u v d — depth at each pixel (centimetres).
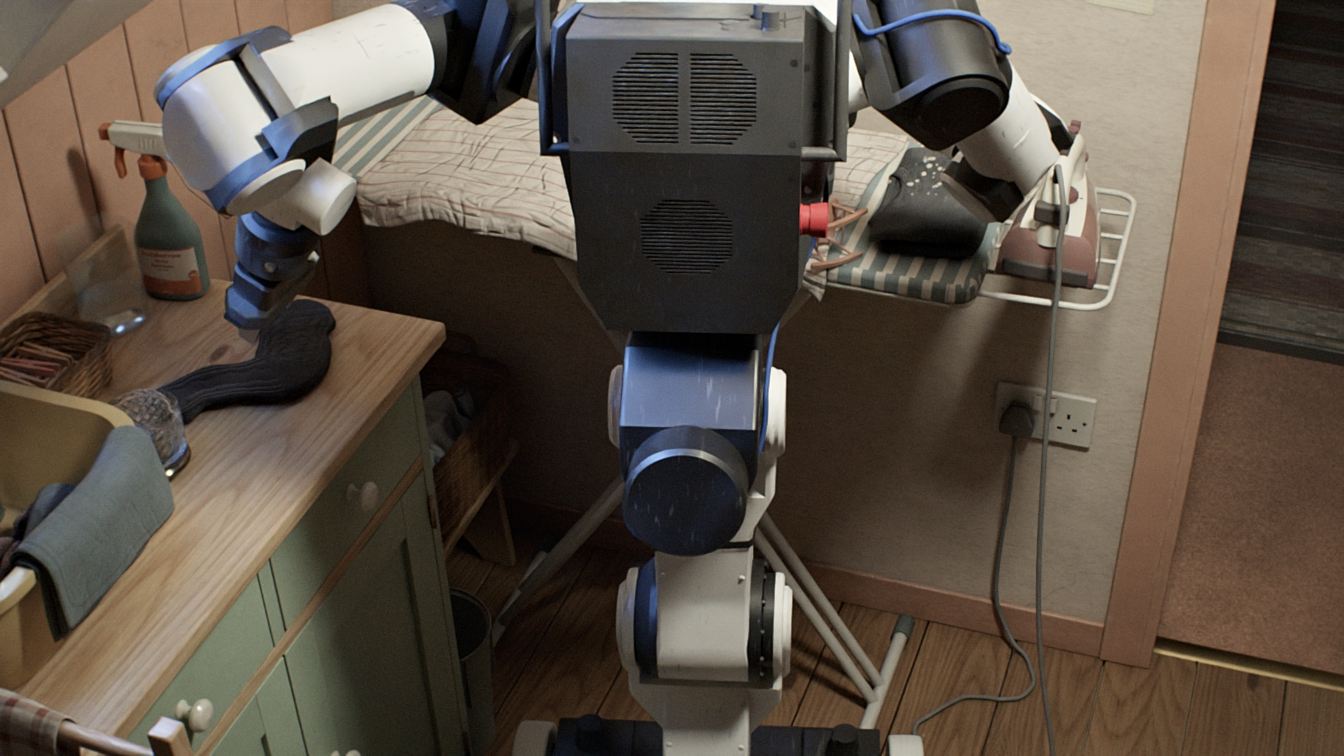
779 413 171.6
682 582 190.5
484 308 284.1
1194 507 311.4
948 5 154.3
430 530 221.4
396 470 208.5
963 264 208.9
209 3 228.1
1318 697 272.1
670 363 162.0
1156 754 263.6
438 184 225.5
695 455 155.3
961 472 270.1
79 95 205.3
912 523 279.4
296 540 187.4
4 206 195.9
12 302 200.7
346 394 194.3
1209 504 312.0
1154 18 217.3
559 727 242.6
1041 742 266.4
